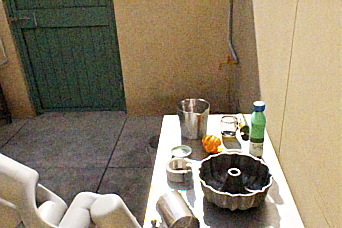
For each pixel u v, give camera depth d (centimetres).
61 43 349.9
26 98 372.3
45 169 288.6
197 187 124.1
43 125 365.3
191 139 156.0
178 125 169.2
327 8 86.4
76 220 71.3
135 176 273.0
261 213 110.3
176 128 166.5
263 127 128.2
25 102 374.8
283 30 130.4
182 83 351.7
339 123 80.1
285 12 127.1
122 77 359.3
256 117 128.0
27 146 325.8
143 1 315.3
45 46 352.5
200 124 150.2
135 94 361.2
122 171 280.2
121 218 70.9
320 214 93.5
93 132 345.0
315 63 95.7
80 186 264.7
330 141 85.7
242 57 248.6
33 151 316.7
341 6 78.0
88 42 347.5
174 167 134.8
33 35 347.2
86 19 333.2
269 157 139.4
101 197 73.8
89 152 310.1
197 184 125.7
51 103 383.9
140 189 257.6
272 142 152.5
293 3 116.4
